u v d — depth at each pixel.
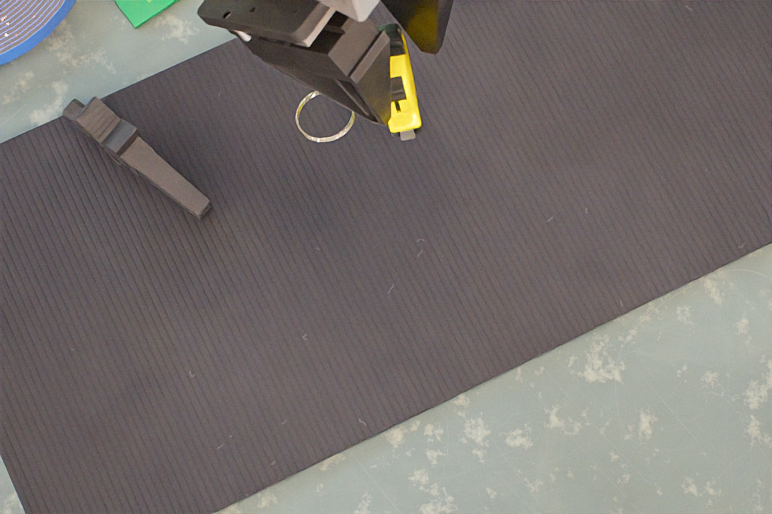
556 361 0.794
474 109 0.826
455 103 0.827
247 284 0.801
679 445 0.783
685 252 0.805
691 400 0.789
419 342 0.792
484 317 0.796
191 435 0.780
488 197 0.813
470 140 0.821
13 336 0.794
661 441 0.783
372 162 0.818
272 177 0.816
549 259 0.804
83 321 0.796
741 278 0.806
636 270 0.802
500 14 0.840
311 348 0.792
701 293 0.804
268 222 0.809
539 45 0.835
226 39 0.841
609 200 0.812
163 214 0.811
